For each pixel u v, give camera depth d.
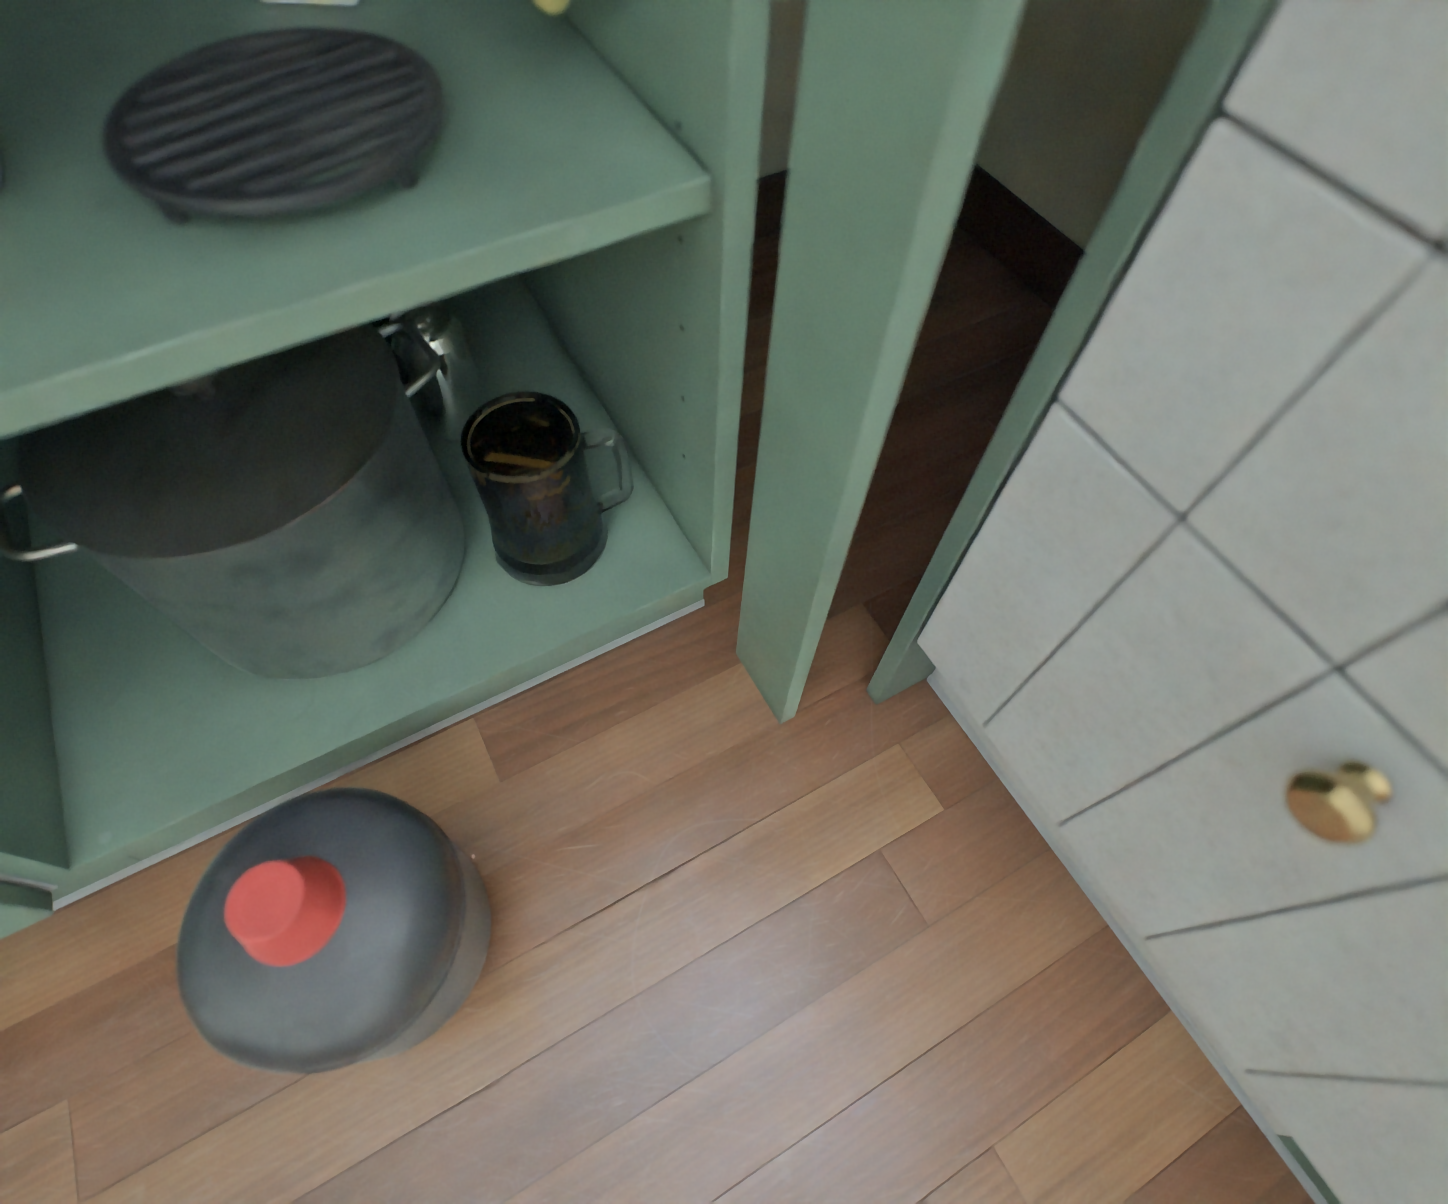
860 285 0.337
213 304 0.322
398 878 0.467
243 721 0.606
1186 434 0.333
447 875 0.489
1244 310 0.289
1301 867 0.374
